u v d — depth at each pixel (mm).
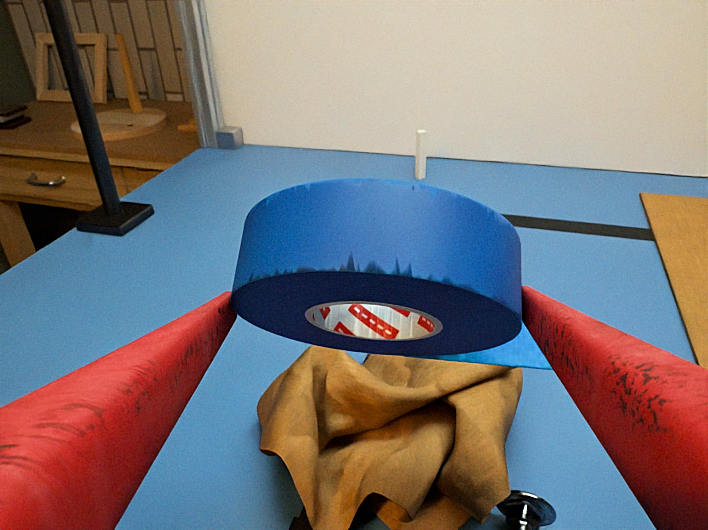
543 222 567
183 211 621
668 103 624
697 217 555
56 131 1425
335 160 745
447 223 135
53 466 77
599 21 603
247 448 328
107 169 566
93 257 537
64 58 503
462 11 639
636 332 409
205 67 746
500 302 139
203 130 795
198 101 773
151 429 107
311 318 171
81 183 1405
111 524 91
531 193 630
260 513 291
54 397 93
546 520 269
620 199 608
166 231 580
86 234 580
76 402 91
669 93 618
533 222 567
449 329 167
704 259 486
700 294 440
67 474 79
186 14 717
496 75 664
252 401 362
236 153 784
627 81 625
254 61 747
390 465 263
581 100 650
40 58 1685
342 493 278
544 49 634
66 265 525
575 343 123
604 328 123
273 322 181
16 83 1759
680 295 440
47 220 1953
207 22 737
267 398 308
